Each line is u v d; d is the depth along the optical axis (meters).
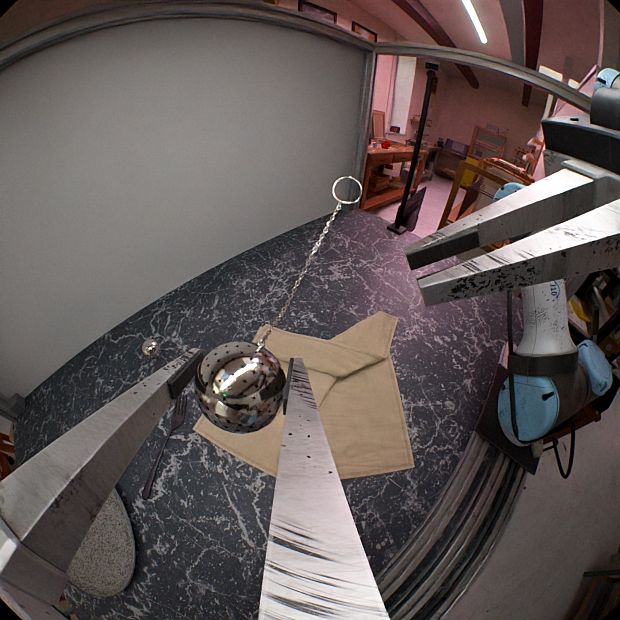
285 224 0.739
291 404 0.073
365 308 0.542
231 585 0.165
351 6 1.207
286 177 0.624
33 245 0.222
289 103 0.465
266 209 0.645
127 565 0.138
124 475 0.253
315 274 0.616
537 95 1.860
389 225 0.816
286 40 0.322
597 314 0.411
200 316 0.503
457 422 0.355
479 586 0.424
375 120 2.831
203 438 0.327
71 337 0.367
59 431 0.262
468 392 0.396
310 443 0.056
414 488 0.282
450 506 0.236
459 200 3.925
